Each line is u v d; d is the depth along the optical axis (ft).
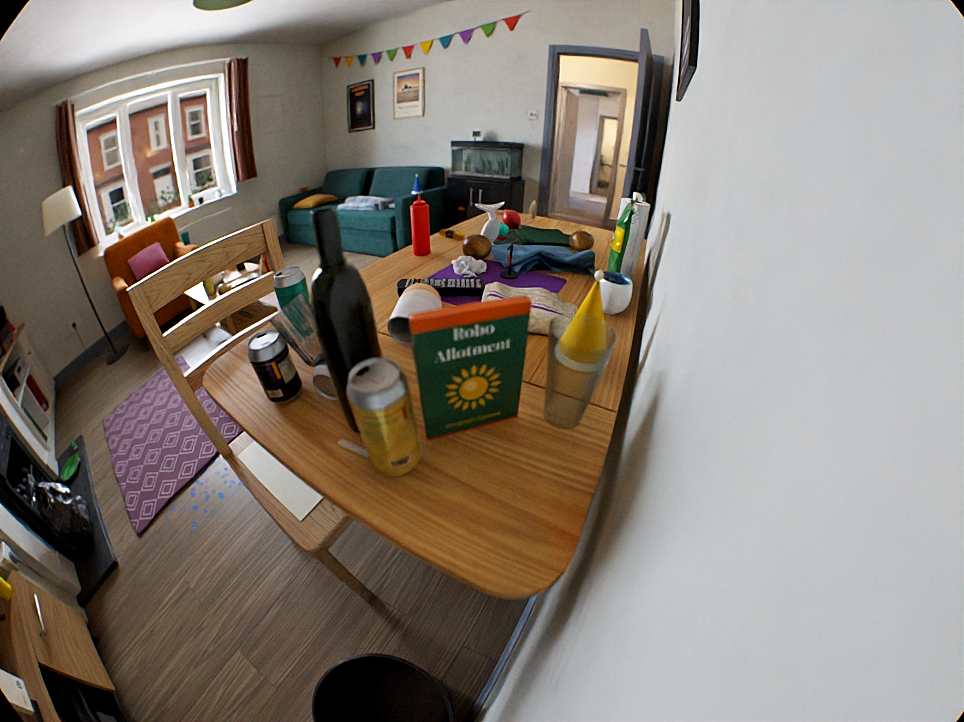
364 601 2.673
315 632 2.305
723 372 0.485
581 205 18.304
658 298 1.828
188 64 4.349
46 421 2.777
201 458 3.674
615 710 0.267
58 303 3.739
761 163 0.401
